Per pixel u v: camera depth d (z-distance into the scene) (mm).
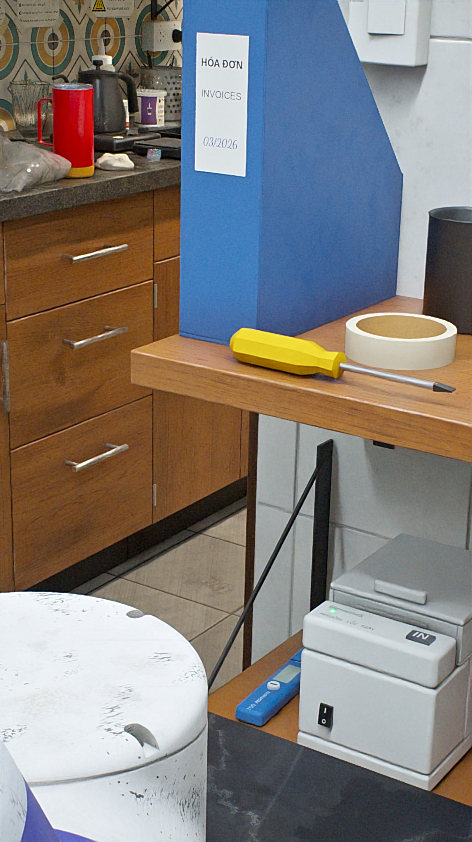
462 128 1302
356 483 1470
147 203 2890
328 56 1180
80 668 584
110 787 521
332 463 1481
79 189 2663
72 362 2789
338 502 1489
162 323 3018
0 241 2548
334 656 1215
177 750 551
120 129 3122
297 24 1130
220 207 1160
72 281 2739
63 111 2680
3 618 625
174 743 546
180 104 3867
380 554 1317
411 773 1203
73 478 2867
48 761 518
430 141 1323
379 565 1294
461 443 1022
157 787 542
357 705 1214
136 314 2934
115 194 2757
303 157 1179
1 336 2601
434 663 1160
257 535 1563
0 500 2691
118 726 542
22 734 535
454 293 1236
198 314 1201
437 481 1415
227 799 1051
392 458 1438
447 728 1209
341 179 1239
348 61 1209
